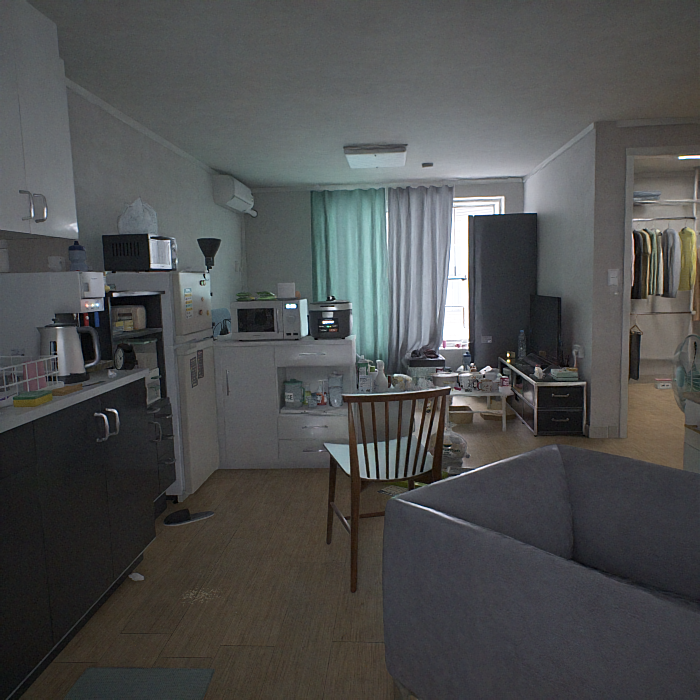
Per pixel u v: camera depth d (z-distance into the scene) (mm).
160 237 3209
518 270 5939
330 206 6630
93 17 2381
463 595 1176
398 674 1363
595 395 4440
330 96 3476
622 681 931
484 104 3721
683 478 1453
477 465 3895
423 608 1270
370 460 2577
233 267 6265
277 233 6758
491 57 2933
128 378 2375
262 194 6717
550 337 5033
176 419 3267
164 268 3335
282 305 3785
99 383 2197
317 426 3807
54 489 1878
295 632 2086
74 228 2500
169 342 3218
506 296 5977
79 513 2024
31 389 2035
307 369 4157
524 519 1441
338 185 6633
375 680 1823
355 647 1991
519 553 1078
